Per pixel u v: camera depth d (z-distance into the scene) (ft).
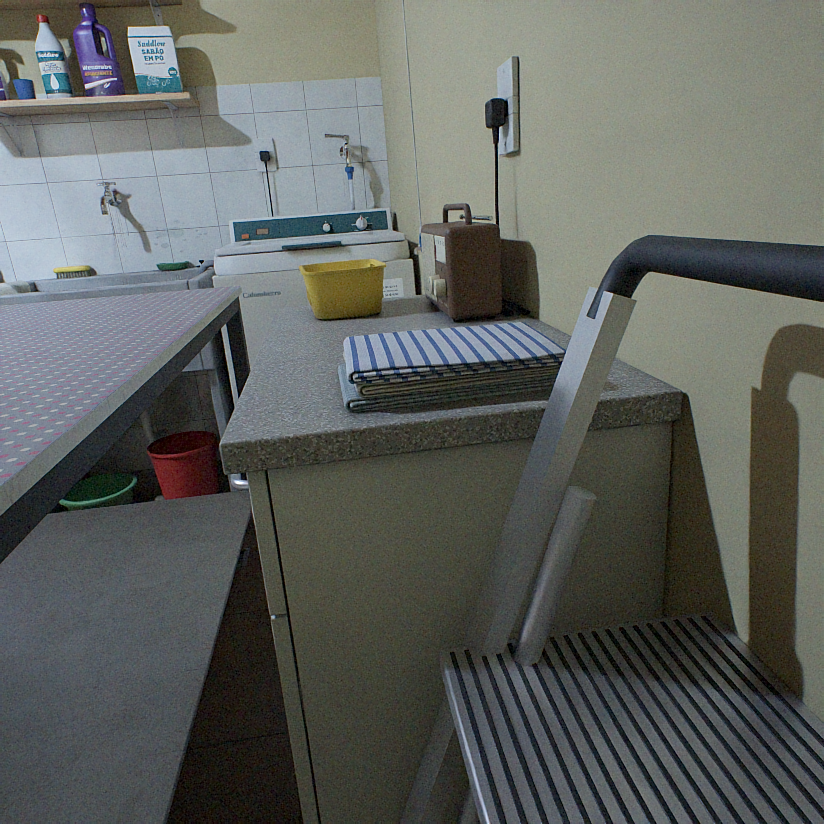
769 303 1.434
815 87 1.247
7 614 4.671
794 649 1.490
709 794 1.272
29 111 7.500
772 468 1.487
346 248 6.440
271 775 4.071
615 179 2.096
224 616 5.710
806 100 1.272
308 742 2.106
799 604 1.454
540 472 1.571
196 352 3.970
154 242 8.369
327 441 1.707
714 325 1.646
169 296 5.422
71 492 7.948
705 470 1.762
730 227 1.540
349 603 1.924
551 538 1.573
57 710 3.703
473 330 2.201
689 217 1.704
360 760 2.106
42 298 6.564
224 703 4.697
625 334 2.145
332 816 2.161
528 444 1.843
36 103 7.184
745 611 1.658
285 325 3.361
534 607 1.606
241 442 1.680
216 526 5.720
